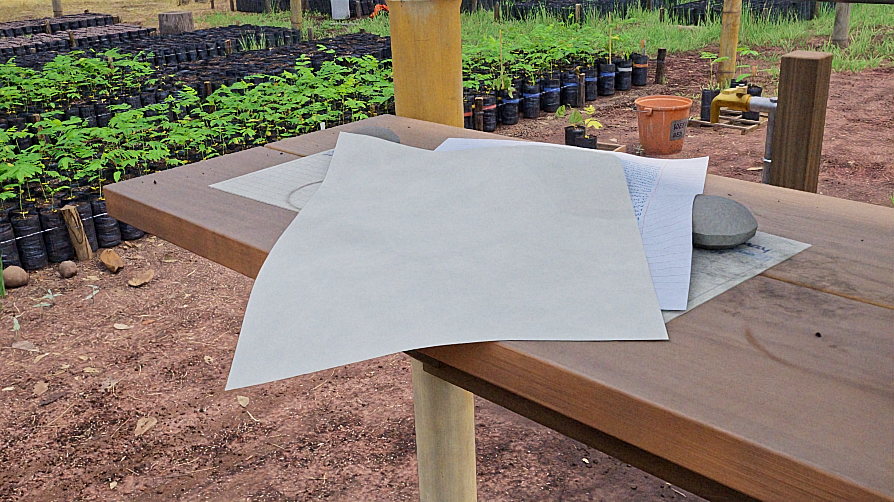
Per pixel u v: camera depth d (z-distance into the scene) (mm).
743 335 385
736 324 395
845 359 362
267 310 453
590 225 505
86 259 3049
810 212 528
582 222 509
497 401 843
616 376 357
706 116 4417
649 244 472
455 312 415
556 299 423
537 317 406
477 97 4348
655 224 488
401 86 817
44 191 3216
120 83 5333
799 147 1872
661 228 481
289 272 477
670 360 367
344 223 538
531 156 581
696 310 410
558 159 580
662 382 351
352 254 489
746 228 468
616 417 353
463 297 429
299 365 415
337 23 8955
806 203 544
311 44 6525
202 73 5481
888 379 346
